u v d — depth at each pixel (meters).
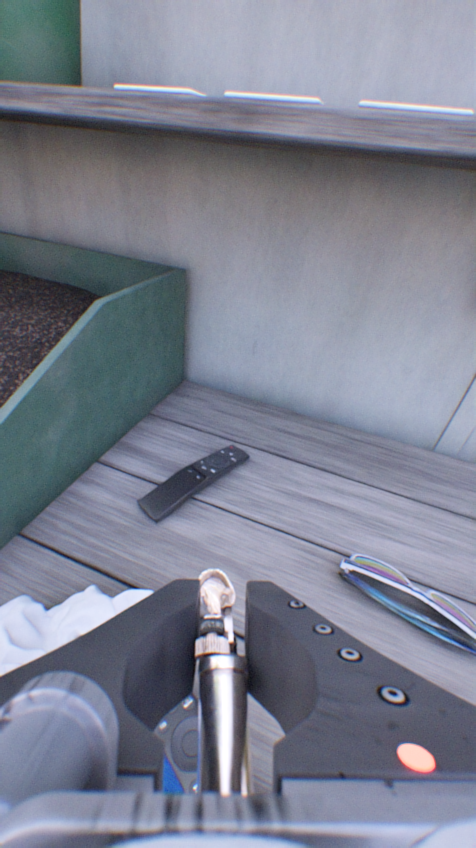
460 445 0.572
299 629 0.089
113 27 0.451
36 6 0.322
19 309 0.534
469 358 0.504
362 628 0.338
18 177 0.610
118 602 0.295
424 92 0.382
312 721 0.058
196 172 0.505
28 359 0.463
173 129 0.300
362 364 0.564
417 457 0.556
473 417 0.541
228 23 0.410
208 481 0.451
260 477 0.488
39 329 0.494
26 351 0.472
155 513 0.407
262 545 0.401
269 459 0.519
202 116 0.283
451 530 0.445
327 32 0.385
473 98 0.371
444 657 0.324
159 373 0.575
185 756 0.240
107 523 0.405
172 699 0.096
